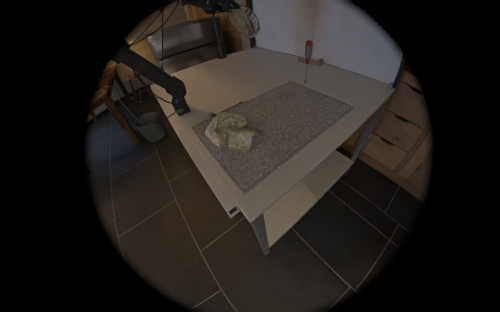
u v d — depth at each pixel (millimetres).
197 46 1675
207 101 709
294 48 1068
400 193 1114
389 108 968
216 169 432
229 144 471
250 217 333
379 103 596
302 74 836
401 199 1078
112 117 2438
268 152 454
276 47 1188
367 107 580
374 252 867
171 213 1182
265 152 455
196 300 772
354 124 515
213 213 1164
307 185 1013
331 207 1118
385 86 700
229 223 1104
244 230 1063
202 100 720
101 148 1856
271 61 1030
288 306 734
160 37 1401
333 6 698
